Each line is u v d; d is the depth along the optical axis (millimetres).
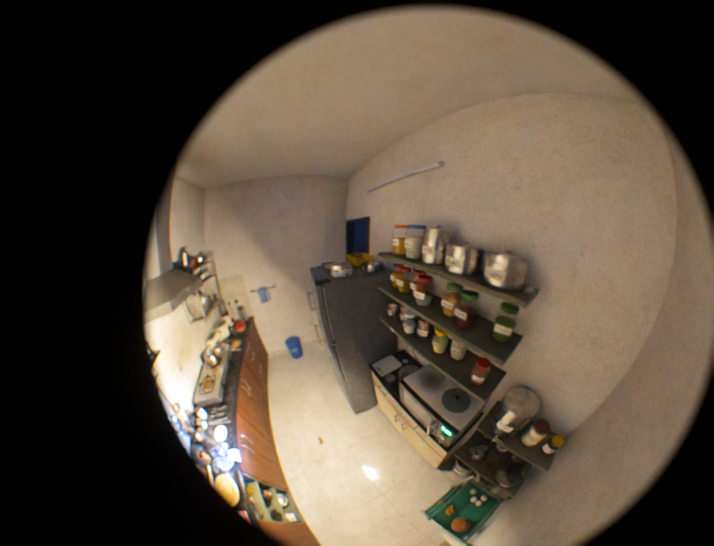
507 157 542
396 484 842
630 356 317
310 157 1035
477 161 651
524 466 569
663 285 194
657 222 169
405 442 1292
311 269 1194
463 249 617
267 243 1465
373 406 1654
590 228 399
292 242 1744
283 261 1727
